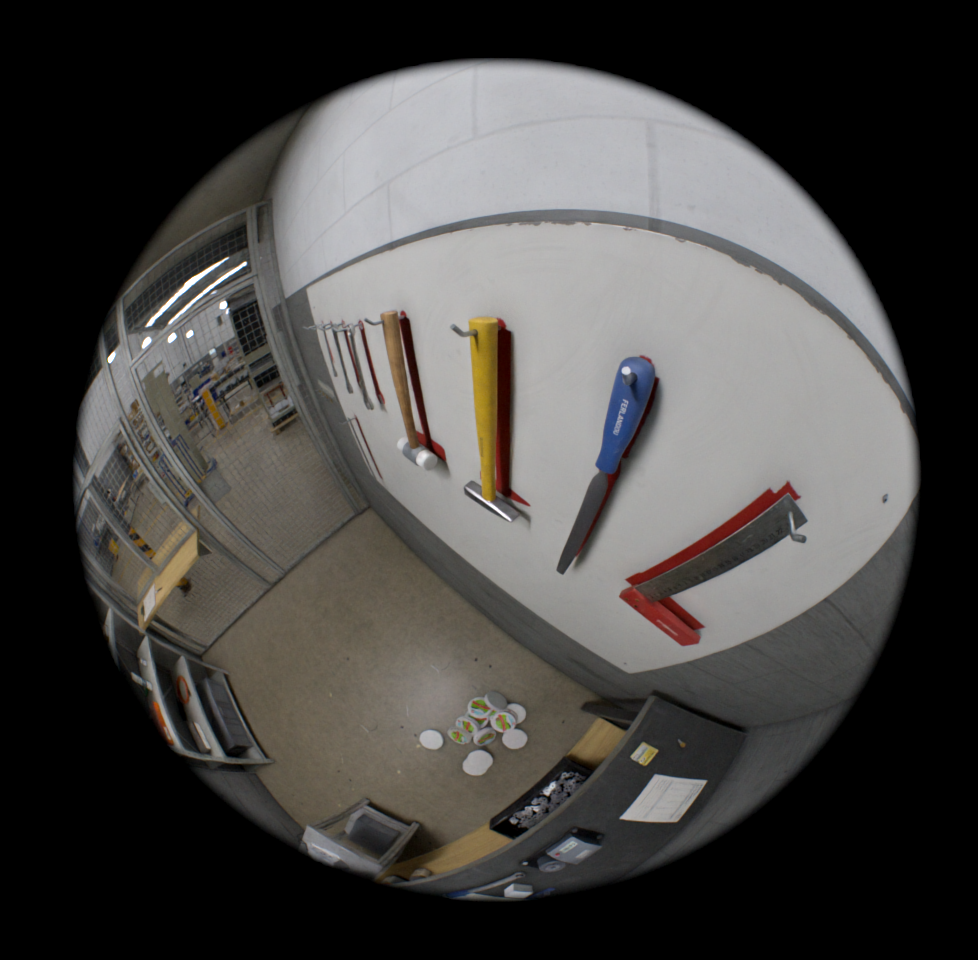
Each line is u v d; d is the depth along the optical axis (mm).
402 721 1074
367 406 582
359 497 2340
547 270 184
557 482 351
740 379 131
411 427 476
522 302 223
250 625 1324
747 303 93
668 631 306
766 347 100
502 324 255
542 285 198
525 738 1004
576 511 358
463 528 714
